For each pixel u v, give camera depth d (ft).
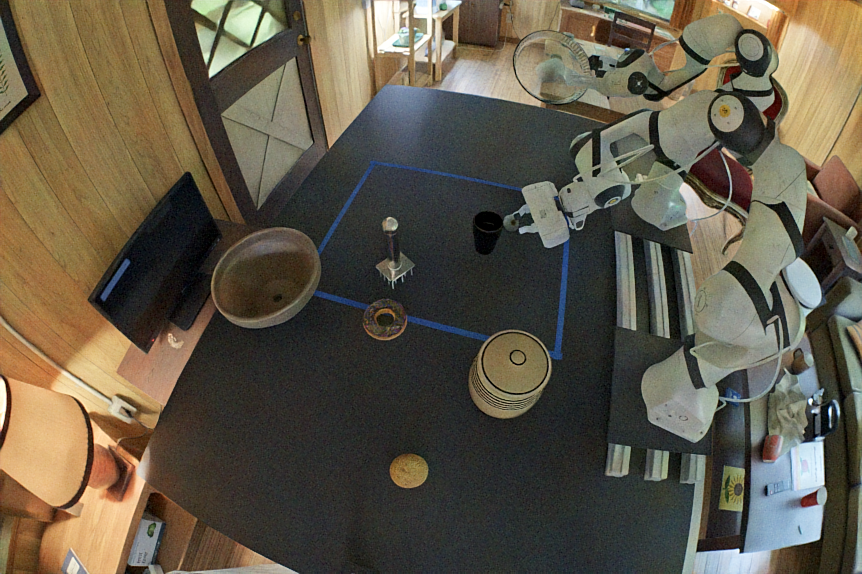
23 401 1.440
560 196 3.150
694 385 1.969
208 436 2.395
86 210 2.812
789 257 1.316
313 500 2.190
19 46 1.225
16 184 1.812
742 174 6.077
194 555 3.533
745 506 2.738
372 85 9.240
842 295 4.031
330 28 6.406
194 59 3.645
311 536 2.038
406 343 2.907
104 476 2.213
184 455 2.281
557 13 11.752
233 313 2.708
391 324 2.902
